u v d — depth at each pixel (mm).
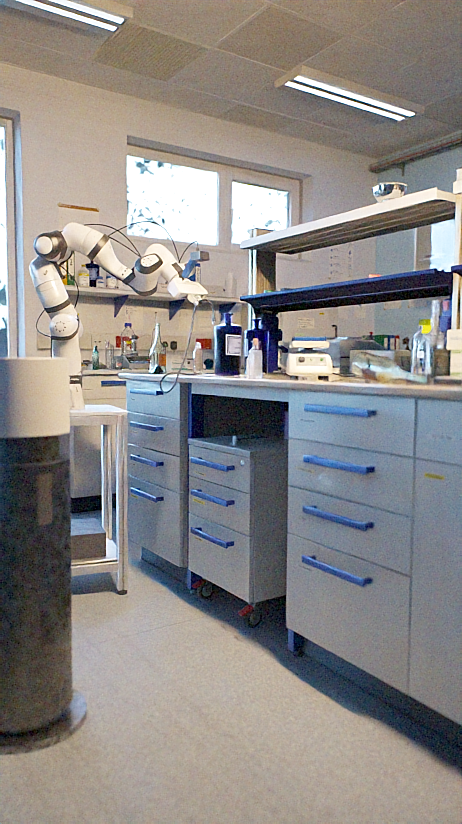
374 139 5614
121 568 2620
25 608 1578
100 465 4036
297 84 4425
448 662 1523
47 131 4421
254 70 4310
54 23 3737
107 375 4021
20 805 1386
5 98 4257
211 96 4735
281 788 1446
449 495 1502
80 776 1483
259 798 1413
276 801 1404
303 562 1897
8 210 4502
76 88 4511
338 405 1805
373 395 1694
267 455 2241
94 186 4630
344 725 1699
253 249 3247
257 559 2251
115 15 3572
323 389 1796
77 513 4039
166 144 4944
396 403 1627
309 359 2189
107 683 1910
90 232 2550
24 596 1575
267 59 4153
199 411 2595
